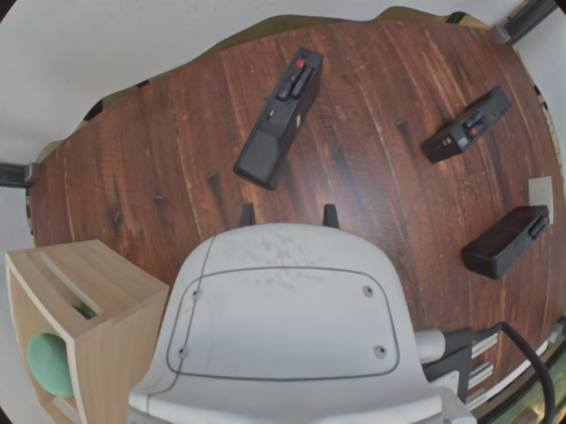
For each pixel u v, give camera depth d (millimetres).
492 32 219
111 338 152
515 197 230
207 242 72
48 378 85
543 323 223
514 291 230
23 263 119
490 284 233
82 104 241
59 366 100
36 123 187
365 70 241
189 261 69
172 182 253
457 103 234
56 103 197
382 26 238
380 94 240
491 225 233
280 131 182
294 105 182
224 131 249
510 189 230
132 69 222
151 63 226
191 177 251
